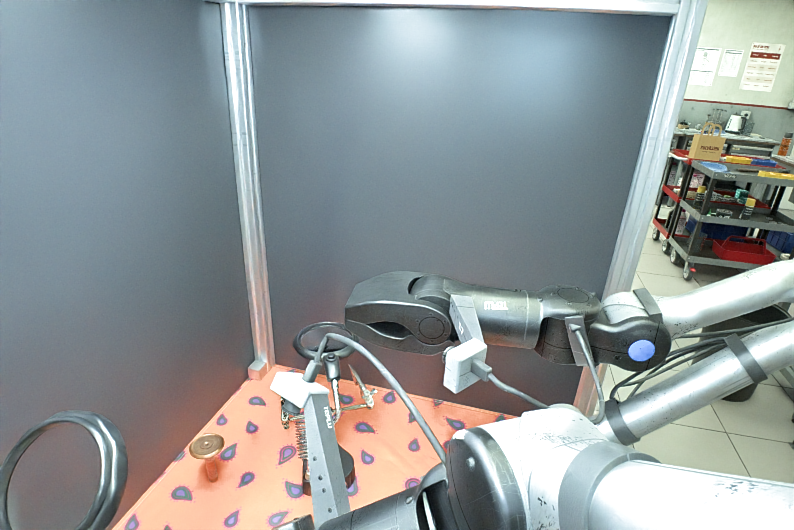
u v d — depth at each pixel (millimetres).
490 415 842
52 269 469
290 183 777
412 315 484
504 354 796
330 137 725
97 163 504
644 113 593
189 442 748
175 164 625
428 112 669
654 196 603
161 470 687
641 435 526
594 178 643
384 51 652
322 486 340
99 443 336
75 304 503
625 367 476
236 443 754
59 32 436
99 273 529
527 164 660
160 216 612
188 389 726
